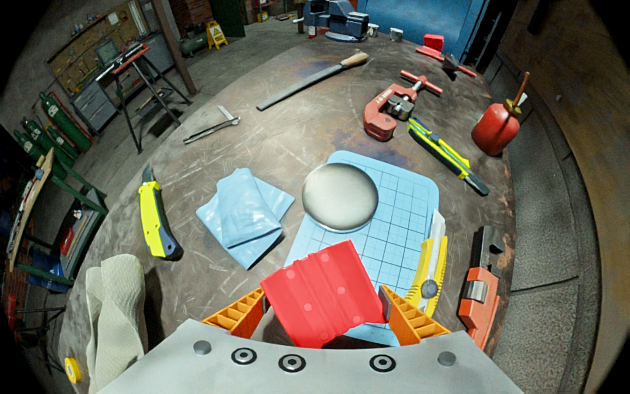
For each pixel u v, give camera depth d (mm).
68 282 630
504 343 144
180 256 212
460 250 221
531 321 121
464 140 322
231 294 196
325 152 290
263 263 215
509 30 296
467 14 844
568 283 91
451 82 449
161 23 959
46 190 1255
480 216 245
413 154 295
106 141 1631
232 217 209
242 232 203
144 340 125
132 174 1340
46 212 1057
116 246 208
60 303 608
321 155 288
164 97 1212
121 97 953
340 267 147
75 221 871
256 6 3243
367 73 420
